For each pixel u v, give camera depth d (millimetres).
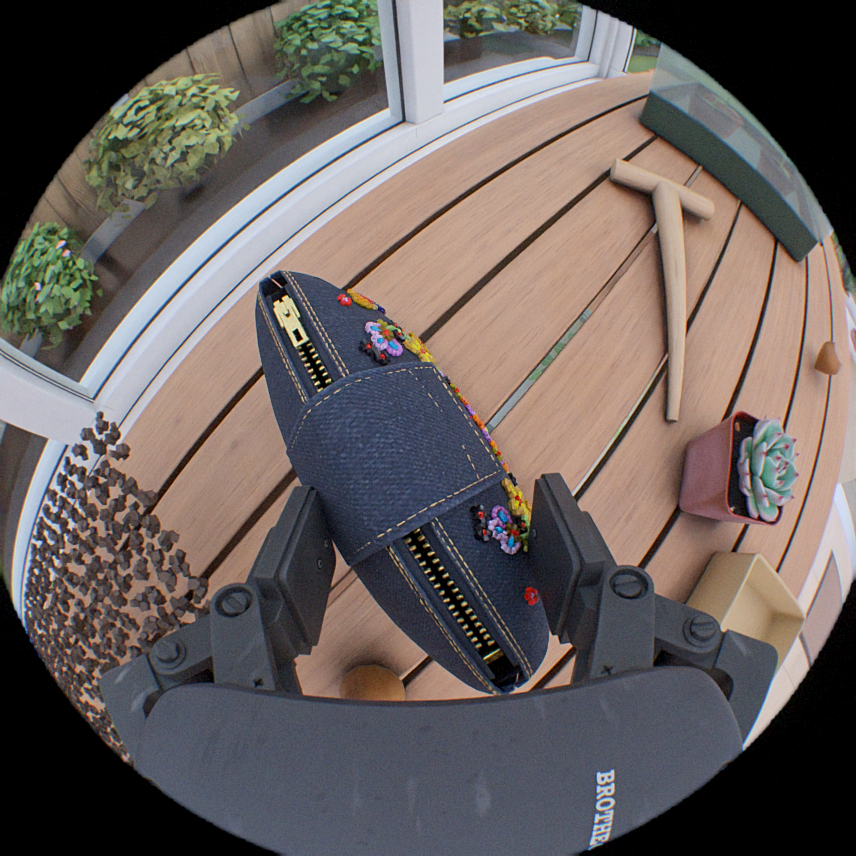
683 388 214
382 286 232
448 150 265
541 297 229
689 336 222
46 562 125
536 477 204
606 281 232
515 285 231
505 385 216
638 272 234
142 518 137
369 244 241
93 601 123
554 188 253
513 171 257
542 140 270
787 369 216
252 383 227
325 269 237
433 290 231
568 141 270
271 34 949
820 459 197
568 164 261
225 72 1024
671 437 207
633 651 54
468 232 241
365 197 252
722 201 260
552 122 279
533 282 231
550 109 286
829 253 263
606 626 60
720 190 264
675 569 188
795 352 220
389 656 184
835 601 778
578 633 76
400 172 258
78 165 726
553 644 183
